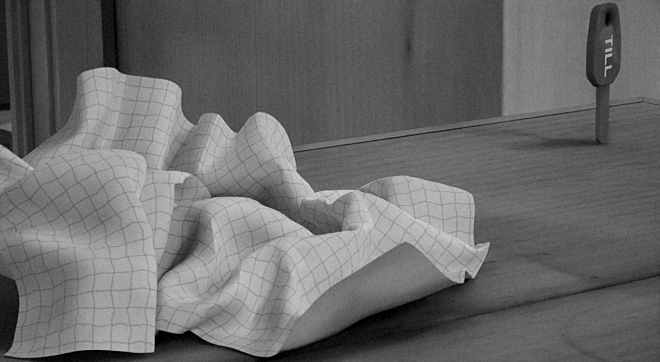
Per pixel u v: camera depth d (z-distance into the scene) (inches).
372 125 70.95
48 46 87.43
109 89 22.78
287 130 76.57
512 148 29.63
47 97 87.93
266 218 20.71
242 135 23.66
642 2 66.31
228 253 20.56
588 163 28.41
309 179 27.49
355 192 21.28
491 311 20.69
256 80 78.28
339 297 18.90
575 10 64.54
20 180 19.98
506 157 28.93
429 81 65.97
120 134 23.28
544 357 18.87
